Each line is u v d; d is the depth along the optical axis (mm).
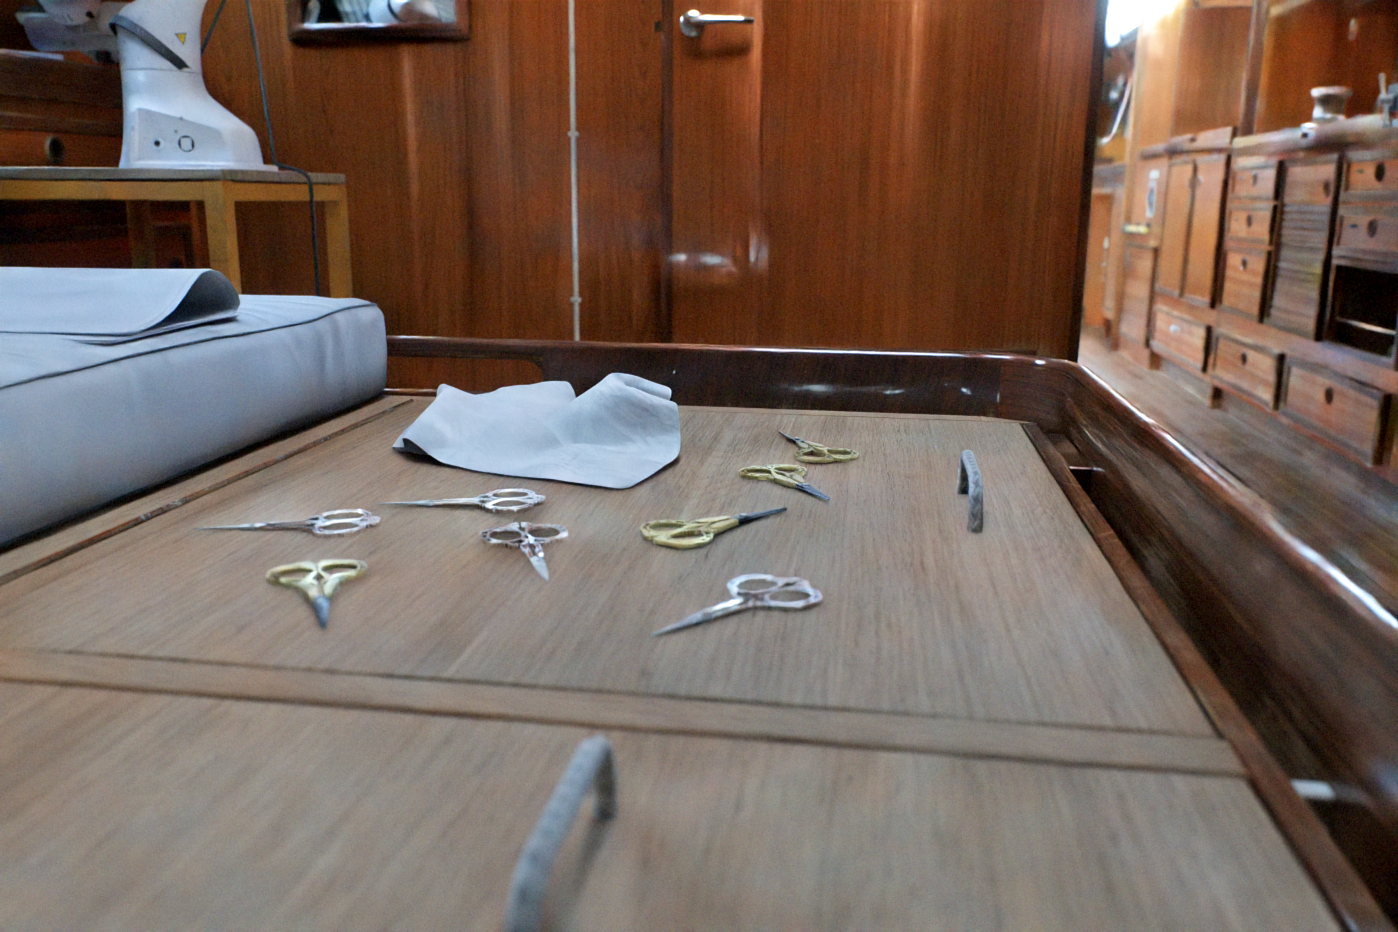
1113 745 501
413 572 722
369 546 775
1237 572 619
